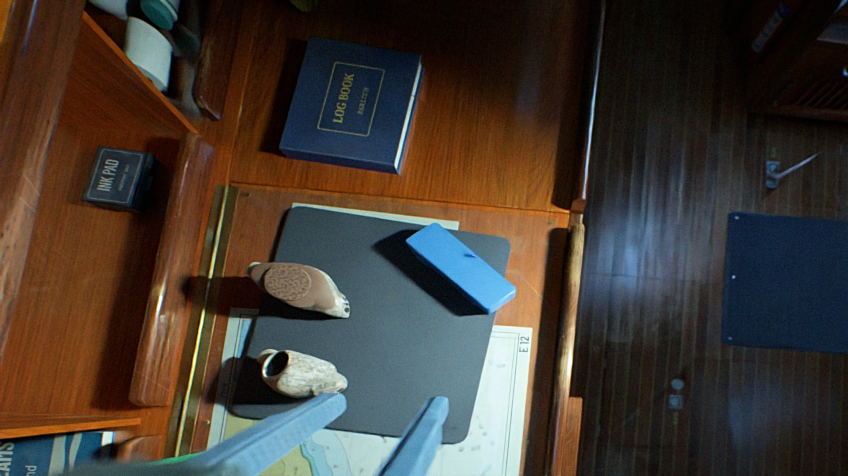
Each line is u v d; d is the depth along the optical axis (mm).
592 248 1266
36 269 354
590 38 384
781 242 1303
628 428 1222
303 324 358
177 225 341
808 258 1304
